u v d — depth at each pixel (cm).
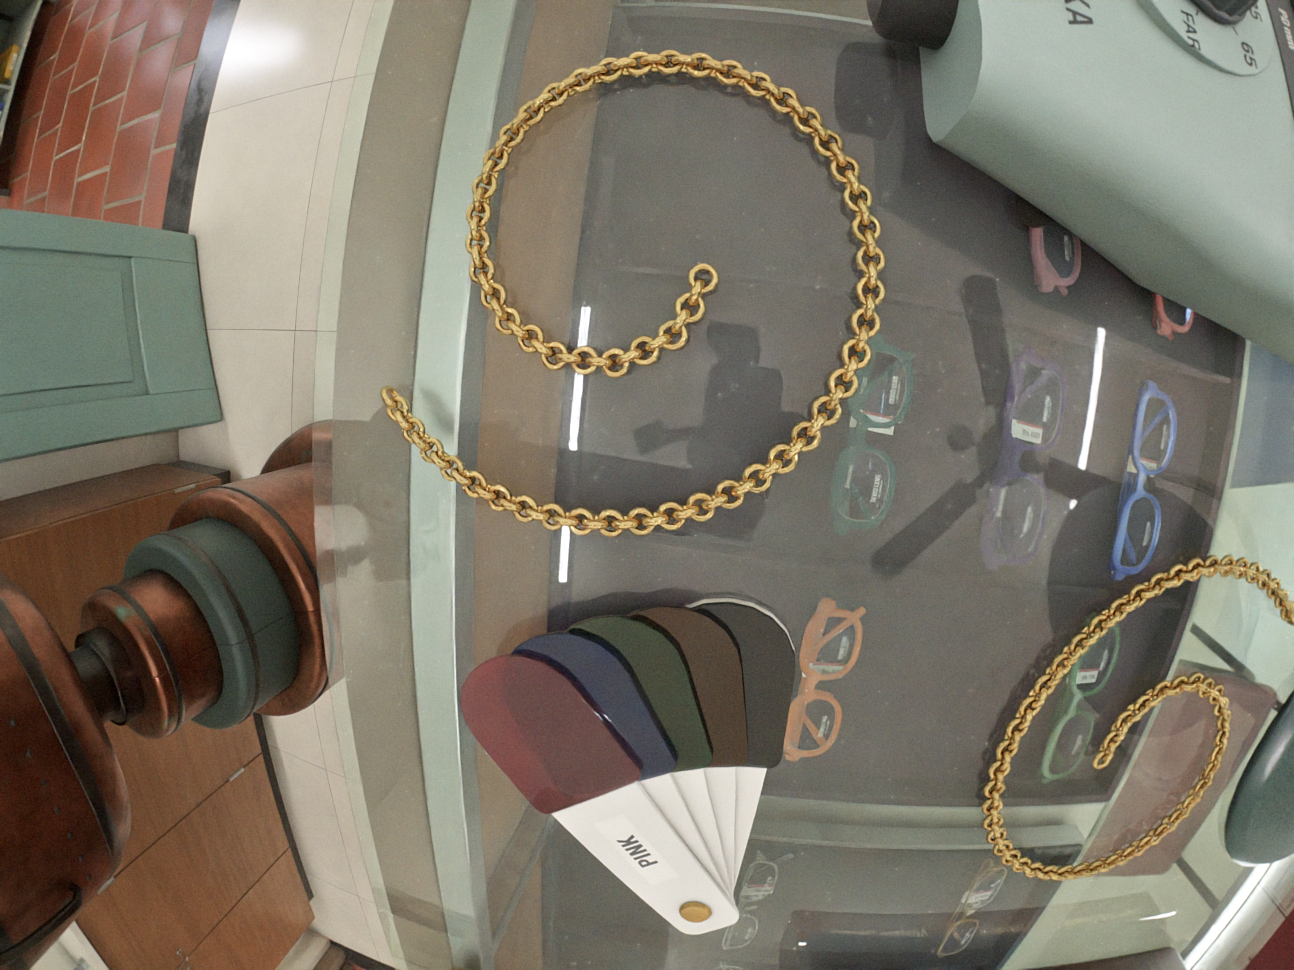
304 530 74.9
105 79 110.5
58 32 110.0
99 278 85.0
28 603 34.7
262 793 129.3
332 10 98.7
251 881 118.7
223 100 106.5
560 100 14.0
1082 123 8.1
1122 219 9.6
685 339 14.8
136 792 84.8
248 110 106.2
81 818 30.4
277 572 70.4
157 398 100.8
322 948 156.3
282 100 104.6
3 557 58.2
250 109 106.0
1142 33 7.0
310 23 100.0
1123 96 7.5
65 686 34.1
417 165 16.4
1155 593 13.7
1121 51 7.2
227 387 119.8
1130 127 7.7
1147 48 7.0
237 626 60.8
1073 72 7.7
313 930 162.2
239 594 62.9
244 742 123.9
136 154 113.1
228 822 113.8
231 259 113.7
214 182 110.9
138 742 87.8
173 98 108.4
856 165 13.3
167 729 52.3
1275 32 5.7
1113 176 8.6
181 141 110.2
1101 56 7.4
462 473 16.4
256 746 128.7
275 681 68.2
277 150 107.1
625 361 14.9
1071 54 7.6
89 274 82.3
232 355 118.0
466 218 15.0
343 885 149.9
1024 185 11.0
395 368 17.7
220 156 109.4
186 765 101.8
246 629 62.0
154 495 95.5
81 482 93.1
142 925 76.2
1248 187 6.9
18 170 123.2
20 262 64.8
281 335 115.0
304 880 151.3
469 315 17.3
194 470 118.9
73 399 78.9
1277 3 5.4
